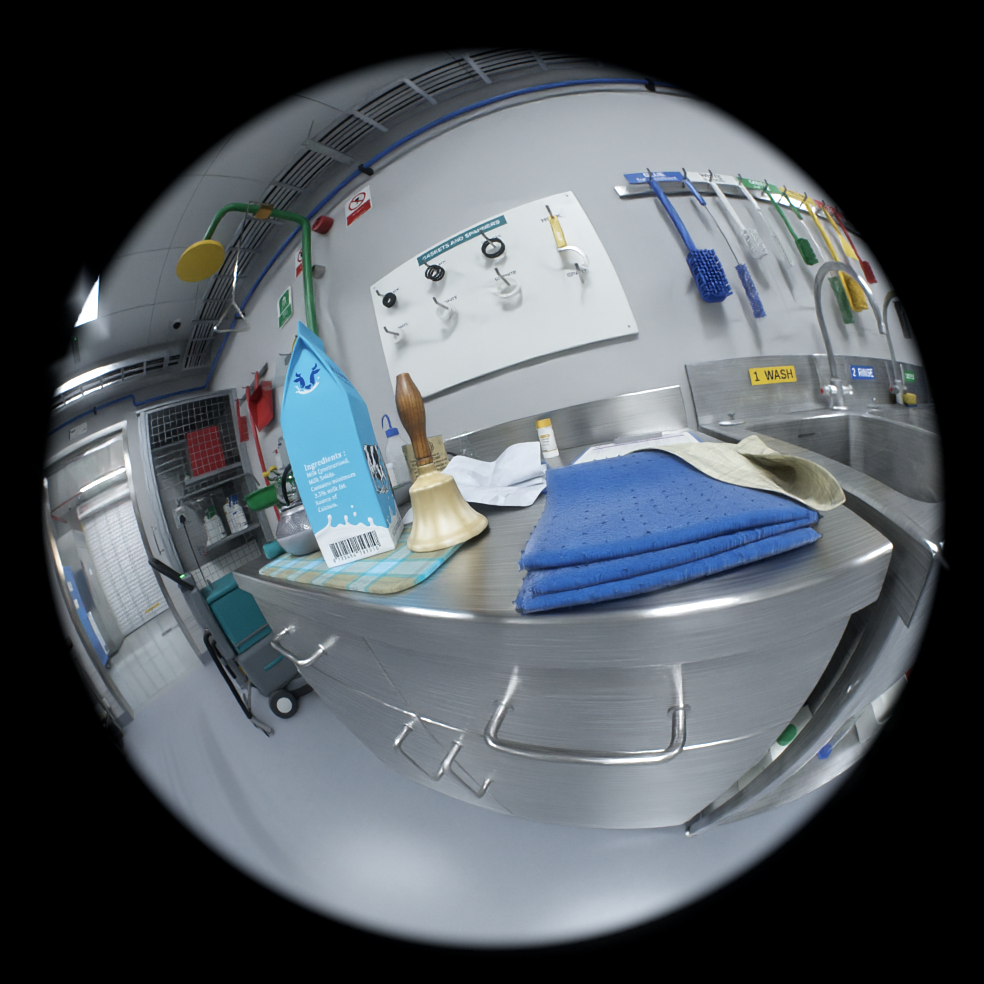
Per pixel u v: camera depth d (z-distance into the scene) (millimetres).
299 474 245
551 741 198
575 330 600
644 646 111
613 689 152
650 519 145
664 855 174
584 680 158
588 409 641
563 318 599
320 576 251
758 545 97
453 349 731
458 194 549
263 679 908
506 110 301
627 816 240
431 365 771
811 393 371
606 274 517
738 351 459
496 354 693
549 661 135
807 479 122
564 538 157
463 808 517
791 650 93
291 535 325
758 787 103
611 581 121
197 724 642
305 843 251
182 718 620
